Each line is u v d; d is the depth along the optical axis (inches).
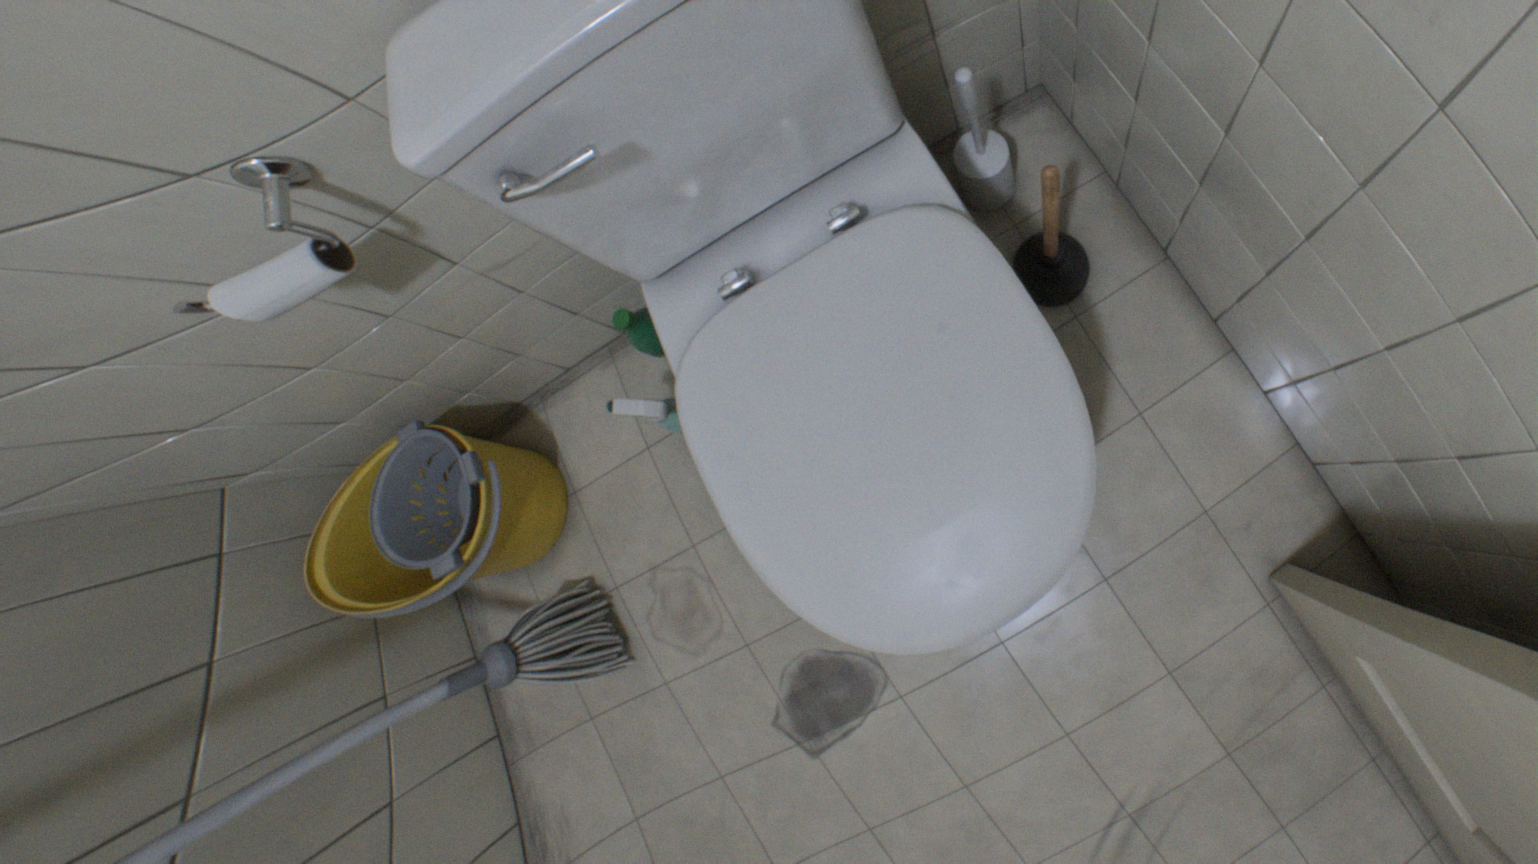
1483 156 16.74
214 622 28.17
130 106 15.69
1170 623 39.29
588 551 40.51
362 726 23.86
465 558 30.64
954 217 29.76
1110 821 34.44
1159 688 37.79
